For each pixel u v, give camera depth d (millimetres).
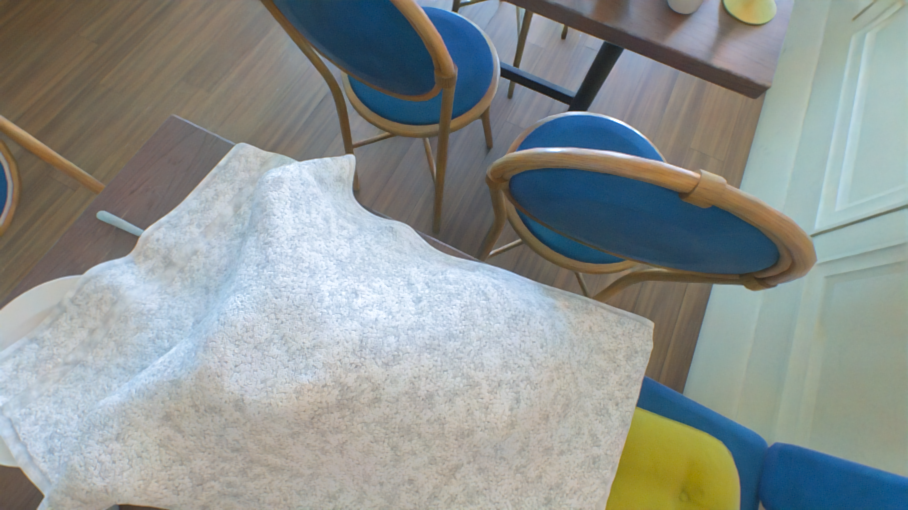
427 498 309
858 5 1157
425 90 614
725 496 524
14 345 366
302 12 566
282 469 288
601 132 784
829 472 509
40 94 1351
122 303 372
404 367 277
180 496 274
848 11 1202
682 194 325
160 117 1331
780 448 582
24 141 580
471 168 1294
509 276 403
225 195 434
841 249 818
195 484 274
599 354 379
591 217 457
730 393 912
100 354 368
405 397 276
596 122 797
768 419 792
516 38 1492
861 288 740
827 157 977
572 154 350
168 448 262
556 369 333
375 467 290
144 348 358
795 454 558
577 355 361
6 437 334
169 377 264
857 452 617
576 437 344
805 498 519
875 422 613
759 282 442
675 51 531
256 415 239
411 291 313
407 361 279
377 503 313
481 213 1239
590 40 1498
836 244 836
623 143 777
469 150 1317
